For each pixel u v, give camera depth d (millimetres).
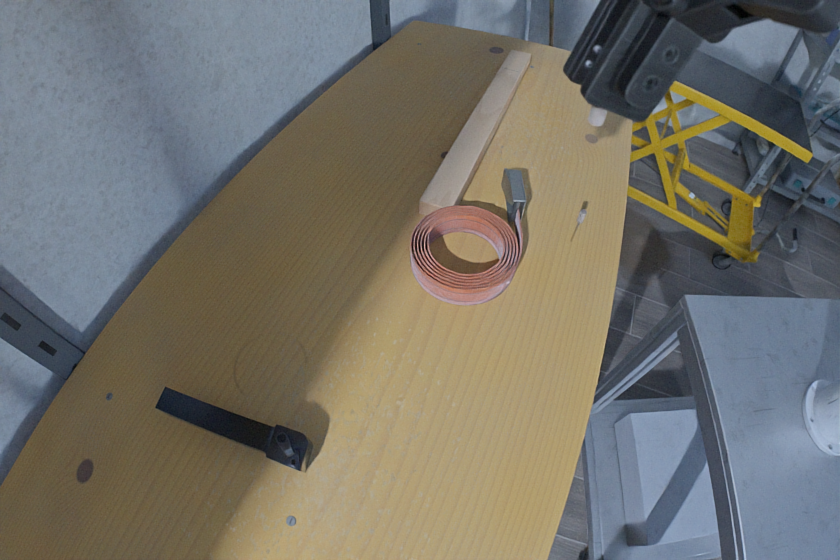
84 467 271
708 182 1723
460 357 334
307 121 530
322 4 518
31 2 190
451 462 286
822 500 374
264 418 305
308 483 277
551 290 370
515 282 376
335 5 546
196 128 412
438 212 391
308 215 426
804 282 1380
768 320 542
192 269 388
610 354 1231
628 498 825
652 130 1252
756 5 70
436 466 285
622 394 1153
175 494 266
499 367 329
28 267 273
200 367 328
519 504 267
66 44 234
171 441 290
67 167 282
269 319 355
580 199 439
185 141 405
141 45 302
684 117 1918
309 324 353
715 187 1706
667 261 1441
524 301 364
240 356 335
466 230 407
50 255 292
